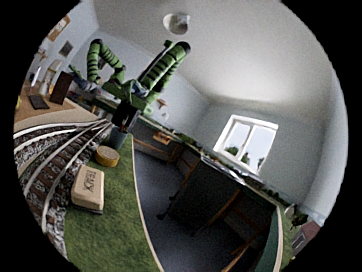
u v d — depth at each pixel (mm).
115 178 154
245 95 1729
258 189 968
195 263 422
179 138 2549
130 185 164
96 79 383
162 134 2134
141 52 1875
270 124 1499
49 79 94
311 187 423
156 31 1126
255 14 251
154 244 548
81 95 1527
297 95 716
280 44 377
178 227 900
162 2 469
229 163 1868
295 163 854
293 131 1028
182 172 2843
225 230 1072
